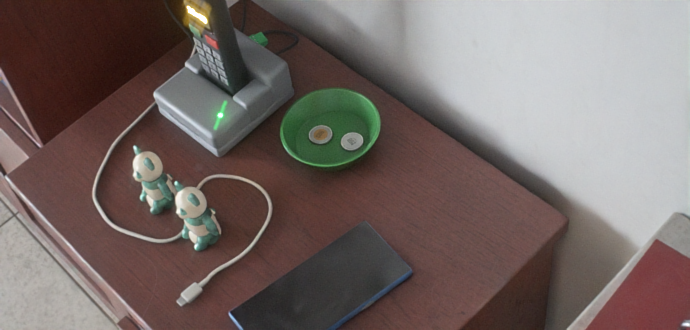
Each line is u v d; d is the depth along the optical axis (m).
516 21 0.832
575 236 0.986
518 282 0.961
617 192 0.879
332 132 1.013
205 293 0.917
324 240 0.938
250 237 0.950
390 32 1.007
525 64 0.862
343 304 0.884
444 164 0.977
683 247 0.798
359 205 0.958
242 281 0.921
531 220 0.926
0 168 1.609
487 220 0.931
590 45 0.777
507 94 0.915
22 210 1.736
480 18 0.870
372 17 1.015
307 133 1.016
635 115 0.789
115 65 1.211
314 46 1.094
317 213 0.958
